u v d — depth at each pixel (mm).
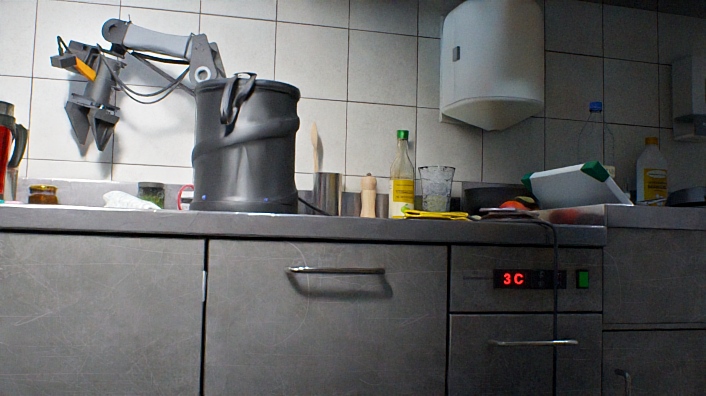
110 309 1252
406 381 1384
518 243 1451
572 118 2314
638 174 2297
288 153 1431
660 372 1559
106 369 1245
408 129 2165
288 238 1395
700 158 2436
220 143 1378
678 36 2443
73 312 1236
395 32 2173
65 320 1232
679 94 2373
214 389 1290
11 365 1205
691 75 2325
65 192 1884
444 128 2195
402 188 2054
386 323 1381
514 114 2029
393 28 2172
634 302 1547
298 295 1340
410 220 1393
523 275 1457
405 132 2084
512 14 1994
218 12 2038
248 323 1313
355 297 1368
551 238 1470
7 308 1209
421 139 2174
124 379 1251
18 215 1211
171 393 1270
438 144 2187
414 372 1389
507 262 1454
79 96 1790
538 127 2279
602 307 1527
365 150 2126
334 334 1353
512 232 1448
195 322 1289
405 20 2183
